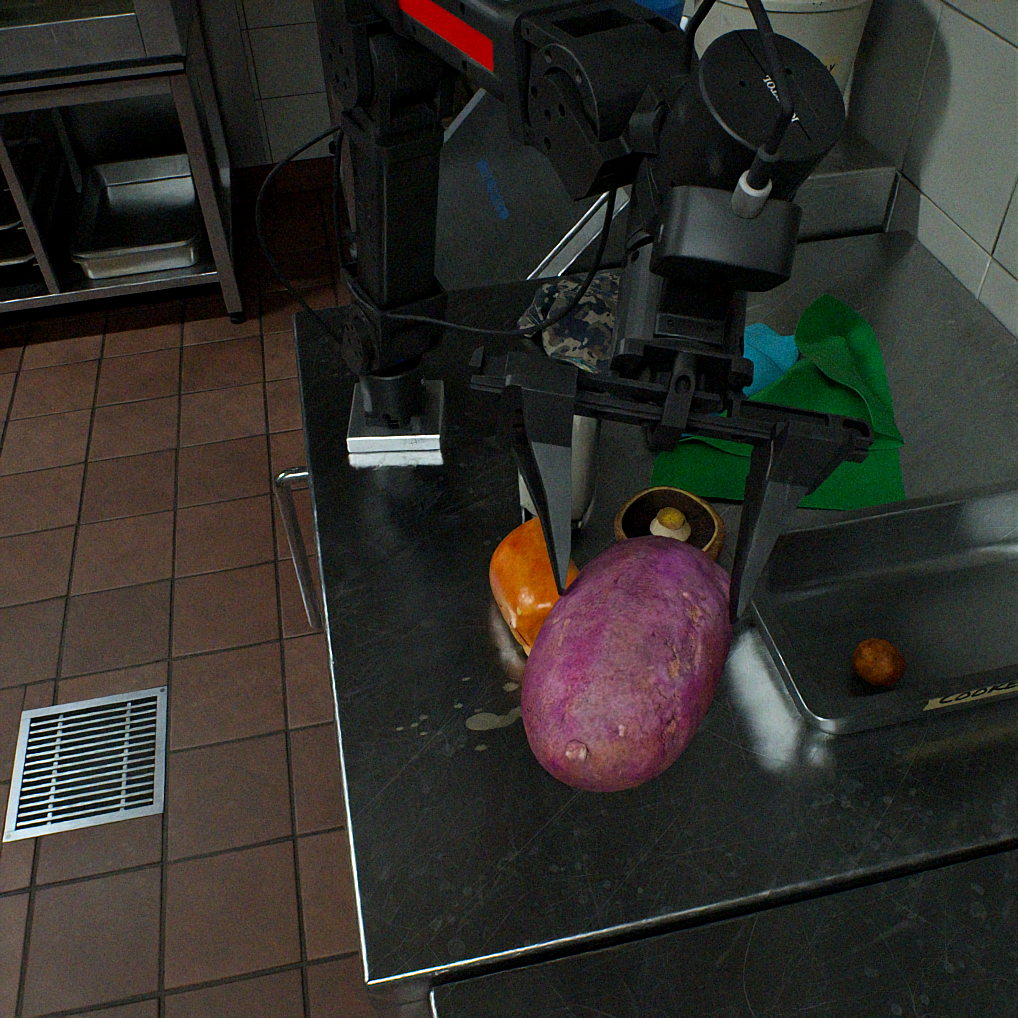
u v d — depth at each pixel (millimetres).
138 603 1972
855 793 682
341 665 772
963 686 664
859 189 1184
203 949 1480
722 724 725
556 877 645
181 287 2809
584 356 1018
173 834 1617
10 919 1518
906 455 927
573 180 465
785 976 596
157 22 2066
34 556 2072
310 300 2741
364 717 737
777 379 968
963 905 623
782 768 698
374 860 657
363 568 844
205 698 1808
